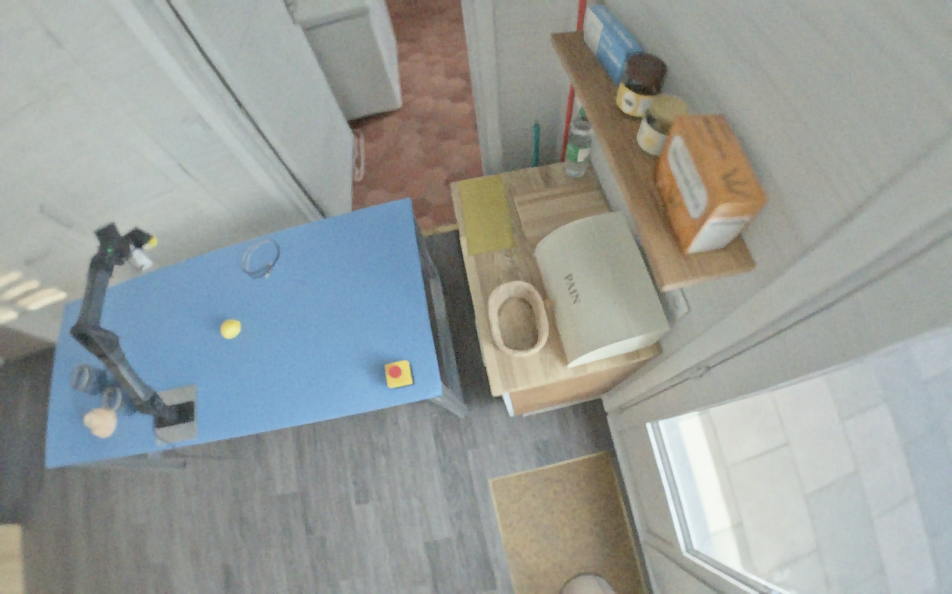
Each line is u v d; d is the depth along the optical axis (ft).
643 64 2.086
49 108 2.610
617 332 3.121
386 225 4.491
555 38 2.694
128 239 3.241
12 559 4.691
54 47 2.164
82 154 3.265
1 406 6.004
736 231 1.865
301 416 3.737
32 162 2.991
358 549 5.547
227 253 4.386
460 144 8.214
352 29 6.346
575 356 3.340
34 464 5.626
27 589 4.683
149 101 3.136
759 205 1.646
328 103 6.852
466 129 8.379
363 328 4.061
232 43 3.582
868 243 1.254
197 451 5.967
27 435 5.827
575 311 3.334
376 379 3.879
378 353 3.971
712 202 1.649
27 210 3.483
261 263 4.332
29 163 2.979
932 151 0.908
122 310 4.121
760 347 2.156
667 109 1.987
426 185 7.832
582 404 6.371
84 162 3.365
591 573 5.454
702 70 2.002
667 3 2.077
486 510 5.802
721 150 1.709
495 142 5.331
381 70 7.395
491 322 3.463
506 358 3.602
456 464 6.037
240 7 3.704
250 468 5.914
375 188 7.822
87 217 4.085
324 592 5.286
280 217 5.593
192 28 2.960
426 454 6.083
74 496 5.491
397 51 9.464
